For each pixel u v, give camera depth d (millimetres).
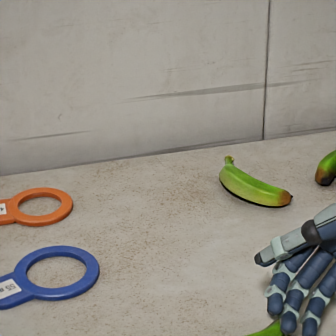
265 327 682
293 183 885
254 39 933
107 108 923
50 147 927
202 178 895
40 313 699
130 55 901
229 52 932
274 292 626
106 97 917
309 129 1009
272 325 651
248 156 937
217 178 895
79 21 868
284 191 836
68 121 918
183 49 915
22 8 845
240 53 936
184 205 848
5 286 721
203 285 732
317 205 846
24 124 905
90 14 868
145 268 754
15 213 825
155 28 895
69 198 849
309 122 1004
